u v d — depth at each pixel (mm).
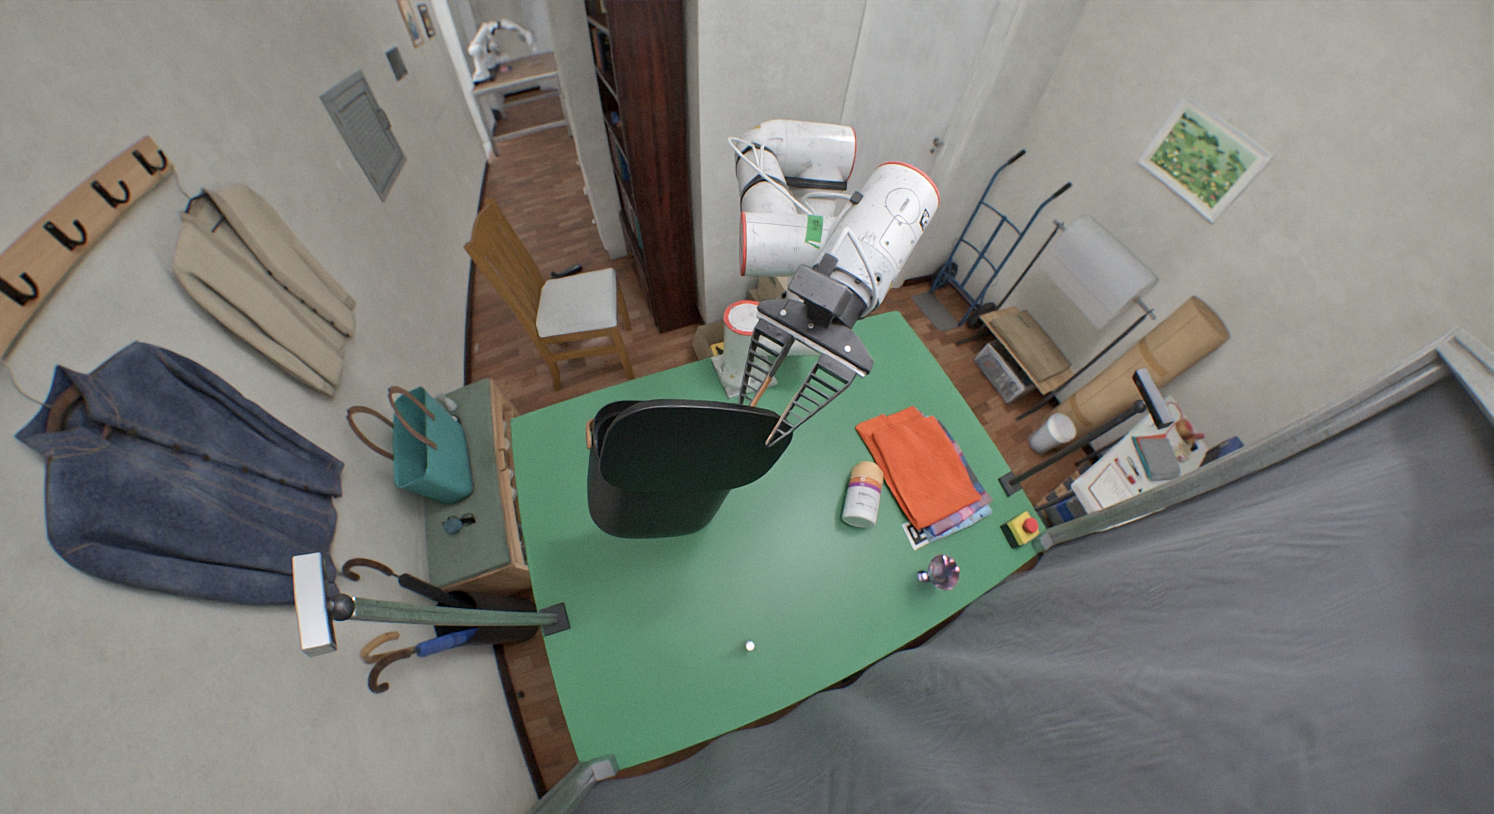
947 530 846
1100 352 1642
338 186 966
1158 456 1207
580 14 1216
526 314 1517
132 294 253
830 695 650
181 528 307
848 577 808
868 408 1032
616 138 1426
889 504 899
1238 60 614
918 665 588
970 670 461
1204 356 1158
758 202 434
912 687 518
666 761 1224
